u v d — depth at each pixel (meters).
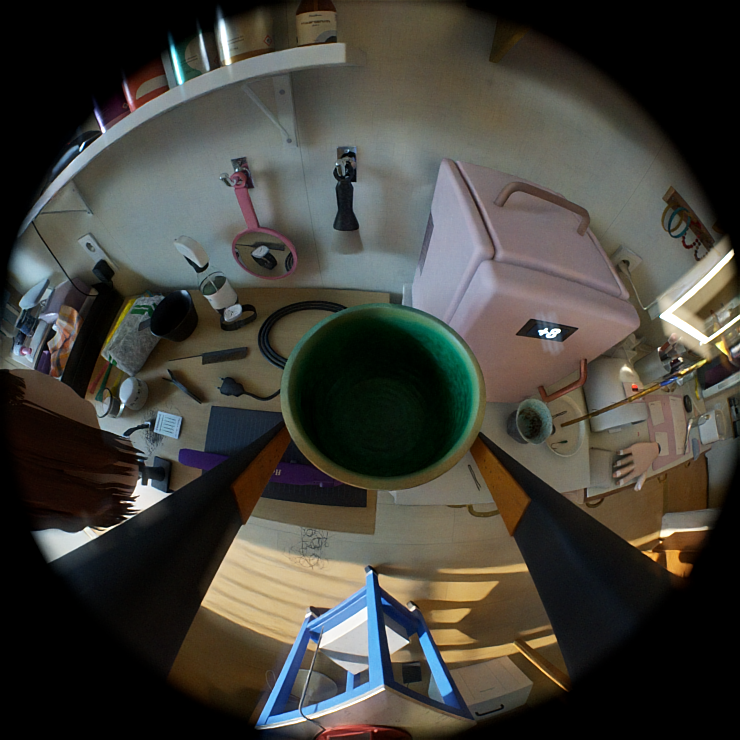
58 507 0.087
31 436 0.073
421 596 0.828
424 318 0.136
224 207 0.332
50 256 0.284
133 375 0.412
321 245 0.425
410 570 0.888
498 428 0.373
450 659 0.642
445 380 0.150
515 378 0.275
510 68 0.110
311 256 0.452
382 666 0.259
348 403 0.172
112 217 0.279
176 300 0.461
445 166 0.220
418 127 0.217
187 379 0.429
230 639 0.634
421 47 0.112
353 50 0.083
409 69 0.142
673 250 0.222
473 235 0.162
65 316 0.332
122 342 0.380
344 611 0.641
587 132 0.145
